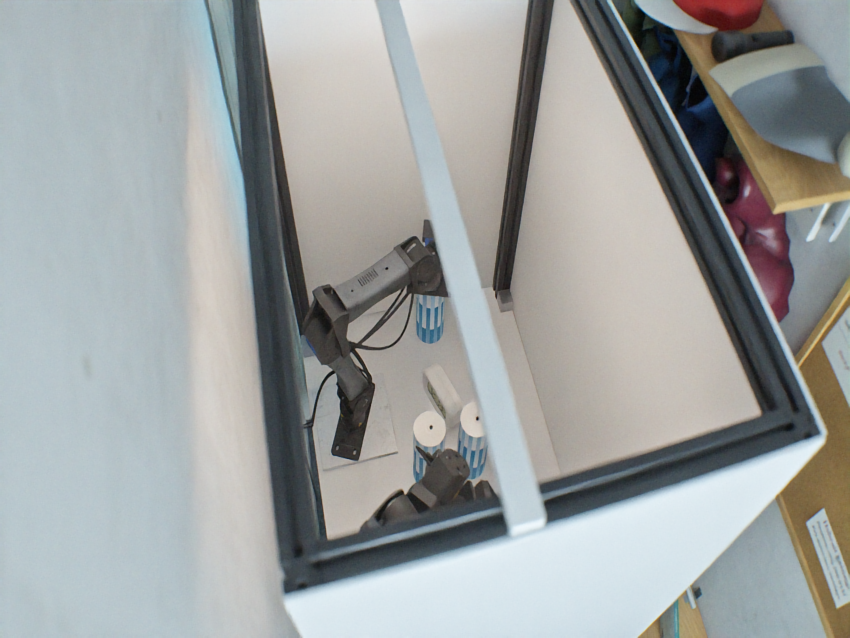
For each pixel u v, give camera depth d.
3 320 0.359
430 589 0.717
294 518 0.688
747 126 1.036
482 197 1.742
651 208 1.070
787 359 0.775
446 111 1.514
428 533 0.684
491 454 0.706
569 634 1.122
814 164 1.001
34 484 0.369
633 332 1.205
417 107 0.938
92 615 0.420
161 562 0.594
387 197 1.660
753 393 0.795
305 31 1.284
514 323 1.967
